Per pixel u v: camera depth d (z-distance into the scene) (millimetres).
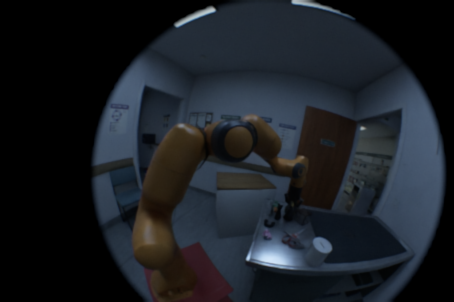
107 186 603
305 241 530
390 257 355
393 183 736
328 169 1721
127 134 831
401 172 652
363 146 4010
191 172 224
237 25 590
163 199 178
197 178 2256
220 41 830
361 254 421
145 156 2379
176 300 190
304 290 463
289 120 1749
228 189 1172
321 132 1589
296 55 1042
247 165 2014
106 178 586
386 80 700
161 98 1870
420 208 390
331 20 363
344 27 384
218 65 1399
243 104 1764
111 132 564
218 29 613
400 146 666
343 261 392
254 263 373
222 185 1202
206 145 241
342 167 1684
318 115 1527
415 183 482
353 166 4579
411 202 494
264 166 1980
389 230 619
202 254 448
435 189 276
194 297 237
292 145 1846
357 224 709
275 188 1459
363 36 375
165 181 175
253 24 588
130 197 835
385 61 502
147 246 121
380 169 2690
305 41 757
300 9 334
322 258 359
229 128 197
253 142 246
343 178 1772
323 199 1862
